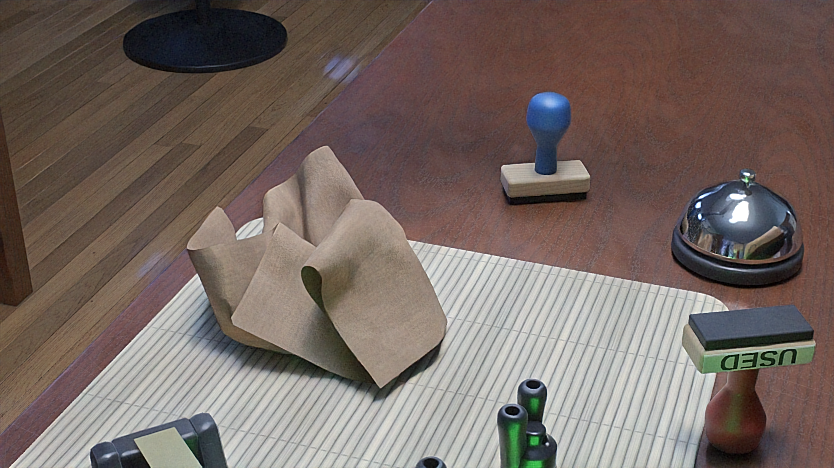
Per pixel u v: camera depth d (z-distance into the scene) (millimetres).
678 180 916
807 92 1058
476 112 1020
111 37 3702
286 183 778
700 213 795
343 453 641
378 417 667
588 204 883
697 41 1161
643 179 917
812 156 952
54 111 3239
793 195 897
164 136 3113
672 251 827
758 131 990
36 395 2191
